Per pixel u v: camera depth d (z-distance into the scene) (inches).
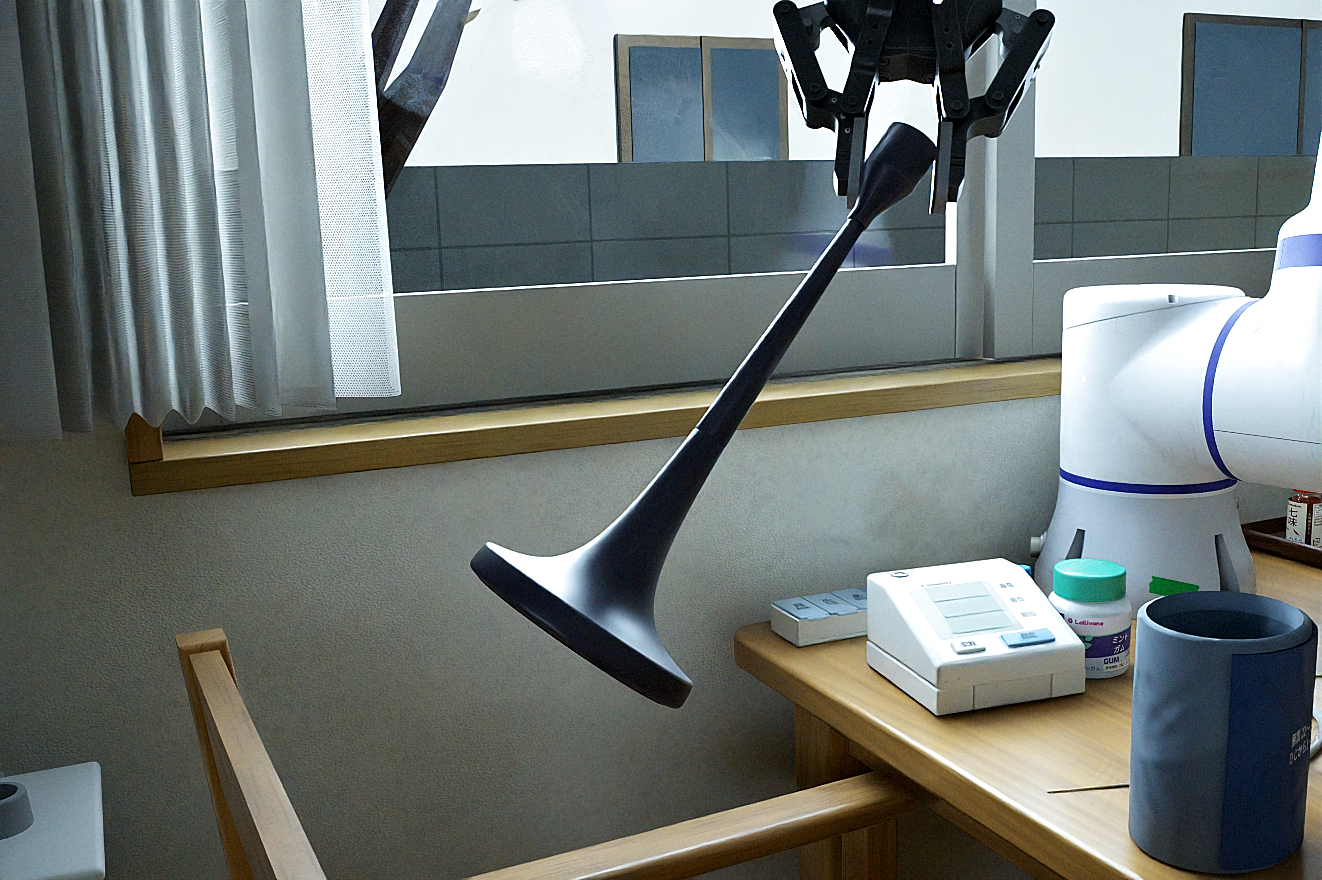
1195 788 27.10
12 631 36.31
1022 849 30.85
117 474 36.85
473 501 41.45
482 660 42.42
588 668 44.08
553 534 42.78
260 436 40.53
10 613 36.21
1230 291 43.80
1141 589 44.15
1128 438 44.16
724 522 45.41
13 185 30.36
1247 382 40.23
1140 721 28.17
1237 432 40.80
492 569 20.49
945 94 22.94
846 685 39.19
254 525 38.69
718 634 46.01
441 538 41.19
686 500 21.76
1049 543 47.52
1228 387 40.73
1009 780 32.32
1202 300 42.90
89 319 33.73
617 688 44.66
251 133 32.74
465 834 43.12
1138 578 44.22
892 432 47.79
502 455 41.14
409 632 41.23
